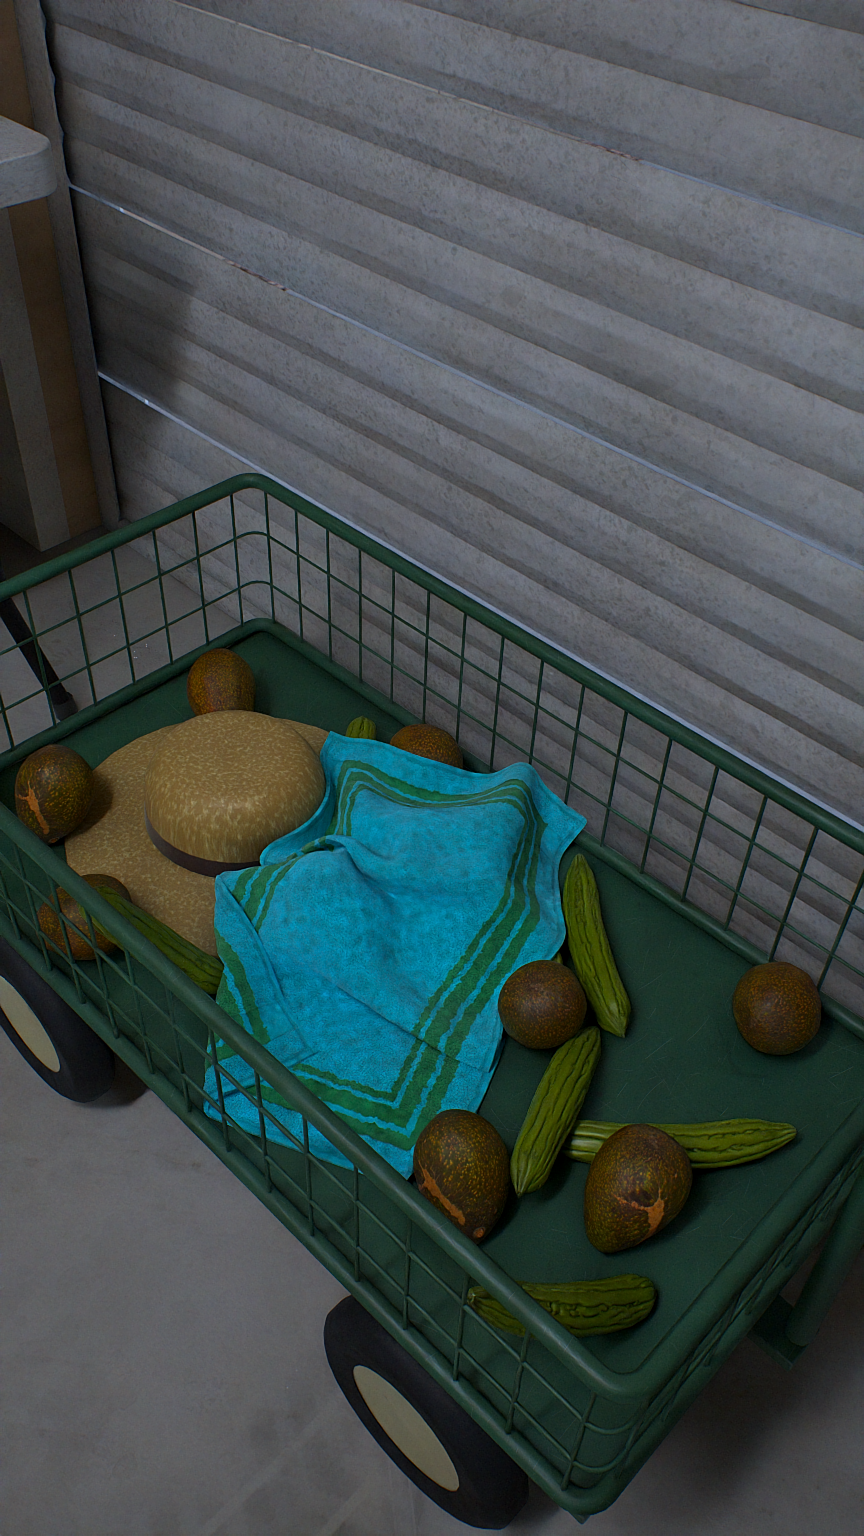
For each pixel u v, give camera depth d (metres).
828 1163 0.786
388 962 1.095
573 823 1.238
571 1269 0.944
